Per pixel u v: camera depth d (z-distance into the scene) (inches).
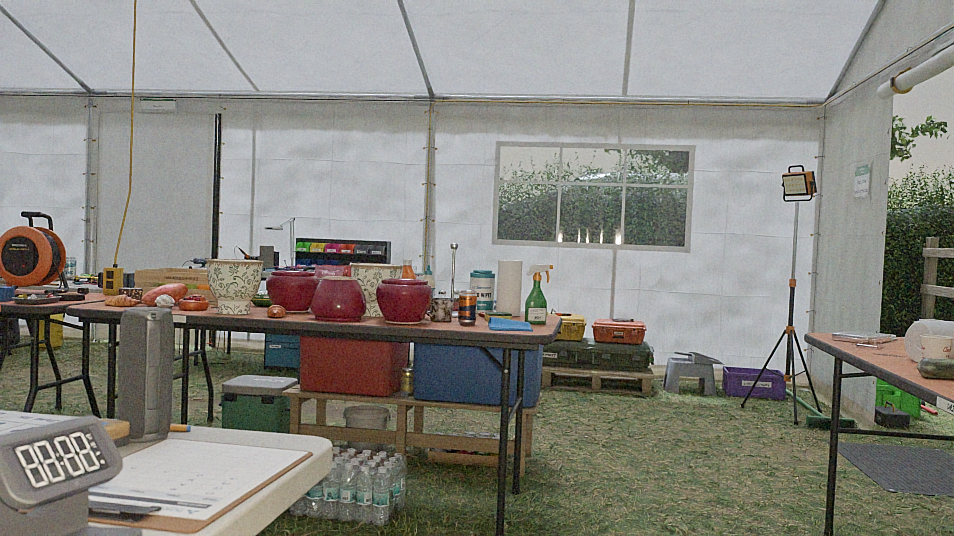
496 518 108.99
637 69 230.05
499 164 249.91
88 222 271.72
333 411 184.20
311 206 259.66
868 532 118.79
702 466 150.71
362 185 256.81
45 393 190.97
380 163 255.83
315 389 146.95
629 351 221.76
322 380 146.62
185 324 113.39
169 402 46.38
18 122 275.21
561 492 131.80
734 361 240.87
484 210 251.06
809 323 237.15
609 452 158.05
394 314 108.76
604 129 244.47
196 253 266.42
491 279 129.73
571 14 209.29
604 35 216.13
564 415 189.78
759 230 238.57
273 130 260.89
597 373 219.15
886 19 190.29
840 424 186.72
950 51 141.34
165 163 267.19
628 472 144.82
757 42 213.41
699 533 115.57
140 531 30.98
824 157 233.02
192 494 36.51
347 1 213.89
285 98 258.59
